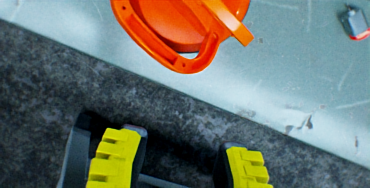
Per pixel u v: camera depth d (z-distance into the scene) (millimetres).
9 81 981
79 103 1014
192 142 1075
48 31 448
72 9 445
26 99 996
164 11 427
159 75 475
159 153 1072
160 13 427
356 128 522
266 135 1093
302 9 473
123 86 1015
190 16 425
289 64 489
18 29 952
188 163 1089
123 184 204
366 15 484
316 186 1152
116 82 1010
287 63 489
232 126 1076
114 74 1005
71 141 897
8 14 439
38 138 1025
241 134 1084
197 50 450
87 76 999
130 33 405
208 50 438
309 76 496
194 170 1096
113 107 1026
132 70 470
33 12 441
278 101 500
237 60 481
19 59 970
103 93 1014
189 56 473
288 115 506
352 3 478
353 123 519
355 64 499
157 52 419
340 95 507
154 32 433
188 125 1061
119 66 467
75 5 444
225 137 1082
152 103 1035
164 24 431
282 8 471
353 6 479
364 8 482
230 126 1075
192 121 1059
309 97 503
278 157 1114
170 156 1078
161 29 432
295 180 1139
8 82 981
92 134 1038
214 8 360
